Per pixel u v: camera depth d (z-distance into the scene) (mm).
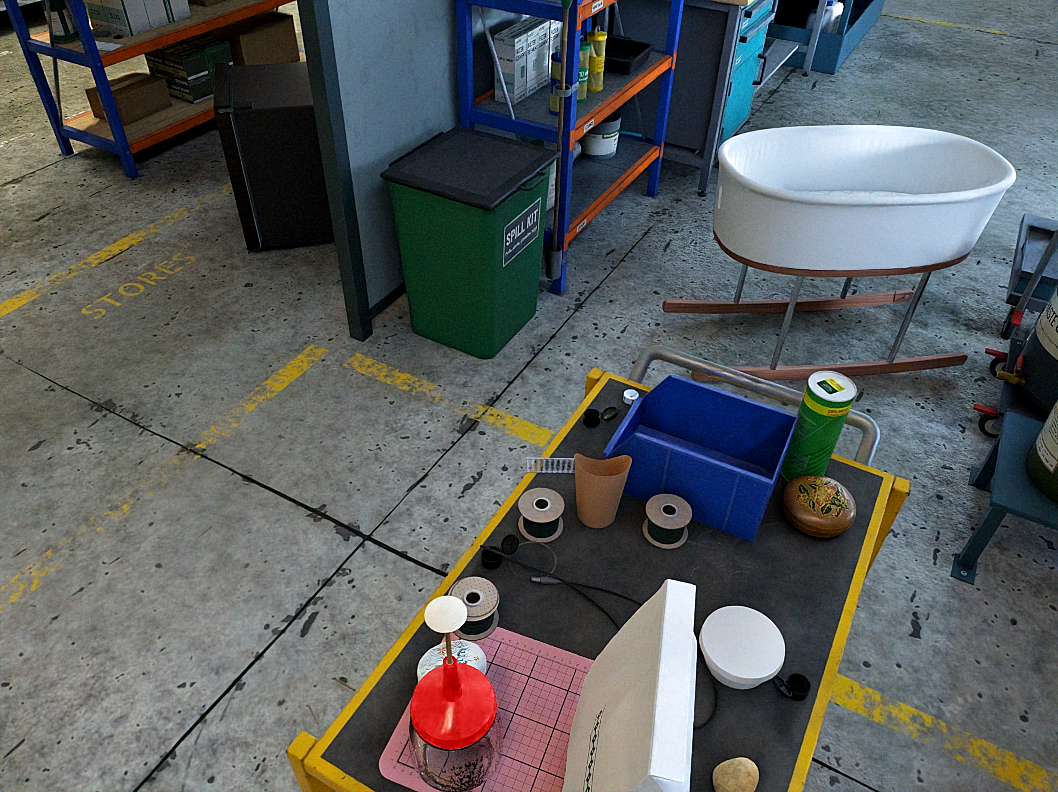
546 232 3028
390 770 883
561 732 920
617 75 3172
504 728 922
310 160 3122
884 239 2395
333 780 877
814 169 2733
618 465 1136
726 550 1126
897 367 2810
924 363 2814
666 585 724
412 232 2613
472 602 1021
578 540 1133
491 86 3076
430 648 1000
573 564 1102
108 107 3569
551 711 939
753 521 1113
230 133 2971
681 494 1148
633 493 1194
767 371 2743
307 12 2162
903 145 2700
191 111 4040
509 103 2793
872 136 2687
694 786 881
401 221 2607
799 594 1074
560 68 2743
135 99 3887
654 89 3659
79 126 3871
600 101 2966
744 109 3882
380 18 2393
